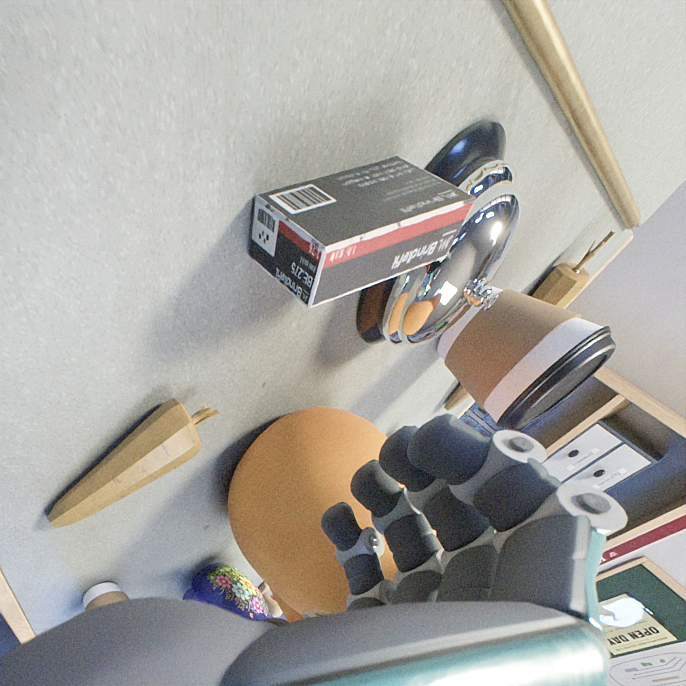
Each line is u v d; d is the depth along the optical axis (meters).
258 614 0.371
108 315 0.134
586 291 0.941
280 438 0.215
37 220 0.103
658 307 0.860
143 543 0.290
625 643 1.115
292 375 0.213
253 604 0.373
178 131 0.103
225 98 0.102
